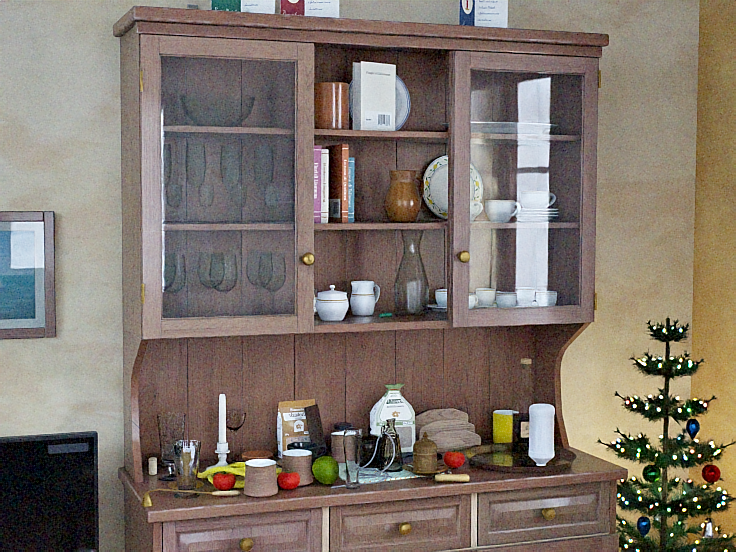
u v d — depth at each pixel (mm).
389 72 3276
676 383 3894
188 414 3316
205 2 3270
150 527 2879
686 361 3468
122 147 3184
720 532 3780
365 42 3091
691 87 3841
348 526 3029
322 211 3207
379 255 3486
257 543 2942
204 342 3319
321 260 3424
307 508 2981
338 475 3077
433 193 3515
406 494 3040
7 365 3148
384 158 3472
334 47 3386
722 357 3753
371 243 3475
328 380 3456
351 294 3375
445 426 3523
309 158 3061
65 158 3166
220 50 2962
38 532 3006
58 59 3143
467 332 3603
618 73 3742
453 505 3126
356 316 3343
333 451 3311
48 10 3126
